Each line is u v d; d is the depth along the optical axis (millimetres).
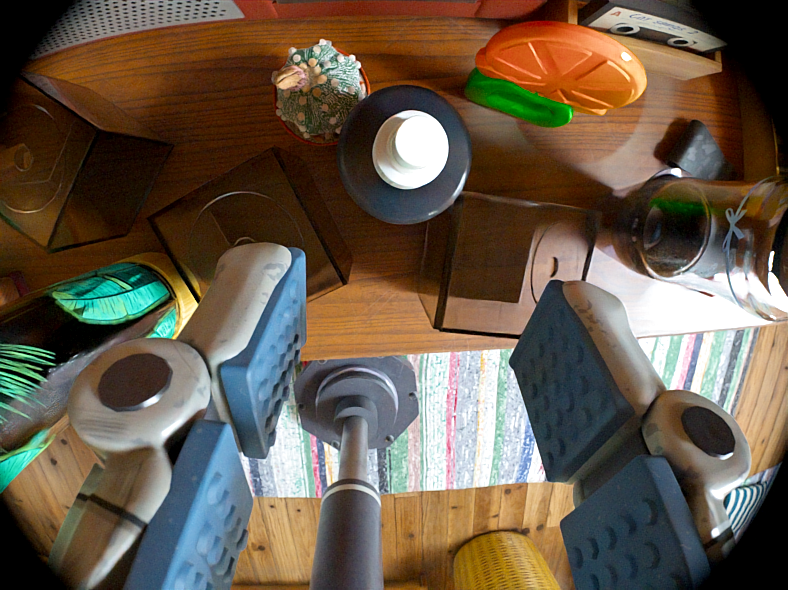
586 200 262
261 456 55
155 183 250
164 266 245
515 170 255
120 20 186
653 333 294
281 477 1208
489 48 165
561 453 55
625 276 280
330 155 249
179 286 246
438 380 1123
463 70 236
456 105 242
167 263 251
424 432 1173
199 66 229
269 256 58
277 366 54
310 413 1088
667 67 219
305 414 1089
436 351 293
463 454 1203
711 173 253
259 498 1239
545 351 64
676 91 241
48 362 133
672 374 1149
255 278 54
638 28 190
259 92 236
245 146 245
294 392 1067
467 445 1193
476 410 1157
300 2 194
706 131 238
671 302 287
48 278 265
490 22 227
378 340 288
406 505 1264
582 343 54
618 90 156
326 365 1046
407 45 231
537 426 64
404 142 111
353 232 264
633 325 292
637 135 250
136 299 201
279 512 1259
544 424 60
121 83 229
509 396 1146
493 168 255
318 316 281
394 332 287
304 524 1278
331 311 280
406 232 265
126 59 225
